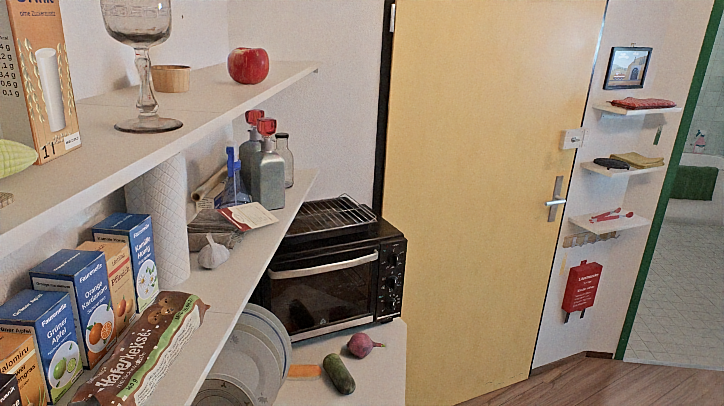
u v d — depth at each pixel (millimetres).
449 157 1874
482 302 2244
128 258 794
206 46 1257
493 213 2080
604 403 2479
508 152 1999
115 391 610
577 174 2267
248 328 1214
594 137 2232
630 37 2115
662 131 2353
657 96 2300
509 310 2349
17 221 346
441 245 2012
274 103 1531
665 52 2231
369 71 1635
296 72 1231
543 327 2559
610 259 2606
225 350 1206
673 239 4436
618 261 2605
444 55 1711
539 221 2226
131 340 697
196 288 928
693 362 2816
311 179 1554
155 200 859
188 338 759
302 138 1611
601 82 2131
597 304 2705
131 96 818
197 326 793
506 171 2030
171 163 856
